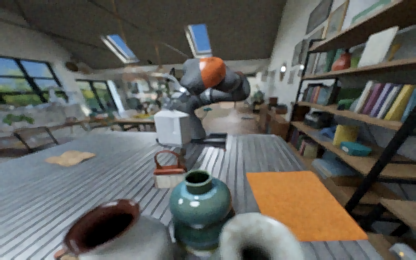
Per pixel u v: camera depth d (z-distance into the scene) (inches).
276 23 153.74
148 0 141.10
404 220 19.35
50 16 163.25
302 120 69.65
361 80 46.20
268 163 31.89
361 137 45.30
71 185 26.45
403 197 33.23
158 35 176.96
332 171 42.71
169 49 196.18
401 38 35.05
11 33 158.98
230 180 26.44
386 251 24.12
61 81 209.21
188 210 11.21
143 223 9.87
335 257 14.13
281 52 142.33
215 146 43.13
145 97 353.29
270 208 20.00
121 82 302.96
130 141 48.68
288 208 19.90
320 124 53.11
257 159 34.56
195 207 11.27
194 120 42.78
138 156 37.32
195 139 44.44
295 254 5.99
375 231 38.91
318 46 46.23
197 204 11.42
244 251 13.40
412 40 32.76
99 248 6.95
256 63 202.10
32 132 163.87
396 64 22.36
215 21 156.08
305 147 55.99
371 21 28.90
